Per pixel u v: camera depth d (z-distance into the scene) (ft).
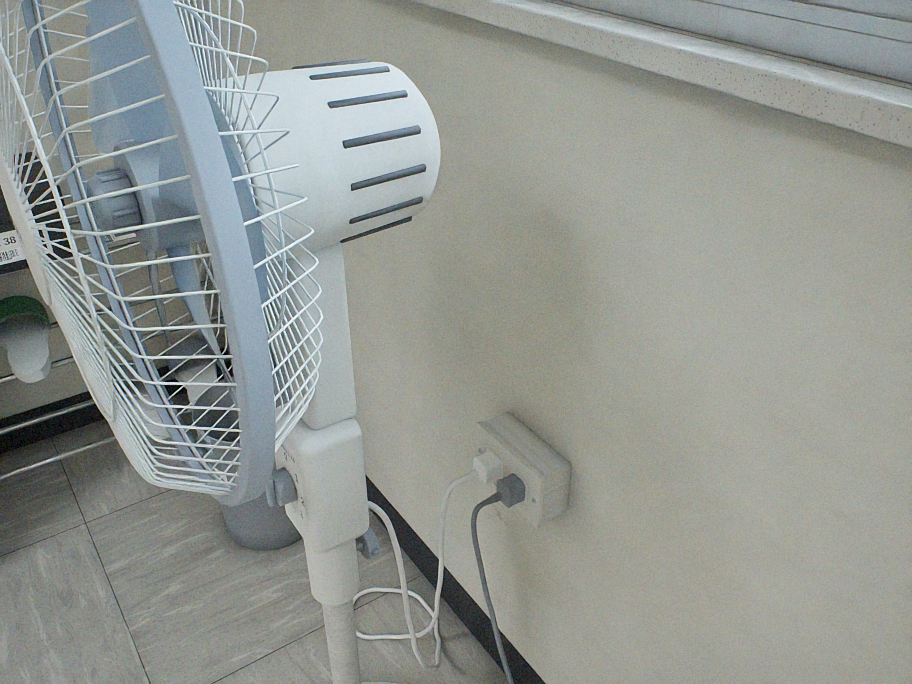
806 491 2.065
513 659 3.876
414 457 4.145
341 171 1.729
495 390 3.237
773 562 2.240
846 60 1.662
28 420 5.162
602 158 2.313
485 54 2.619
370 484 4.818
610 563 2.926
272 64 4.114
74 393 5.523
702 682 2.684
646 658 2.921
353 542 2.507
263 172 1.241
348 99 1.747
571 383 2.783
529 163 2.602
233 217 1.149
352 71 1.807
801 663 2.270
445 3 2.520
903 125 1.466
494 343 3.131
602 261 2.451
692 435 2.356
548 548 3.272
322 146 1.698
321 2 3.459
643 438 2.548
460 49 2.724
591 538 2.981
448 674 4.013
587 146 2.350
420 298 3.538
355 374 4.483
